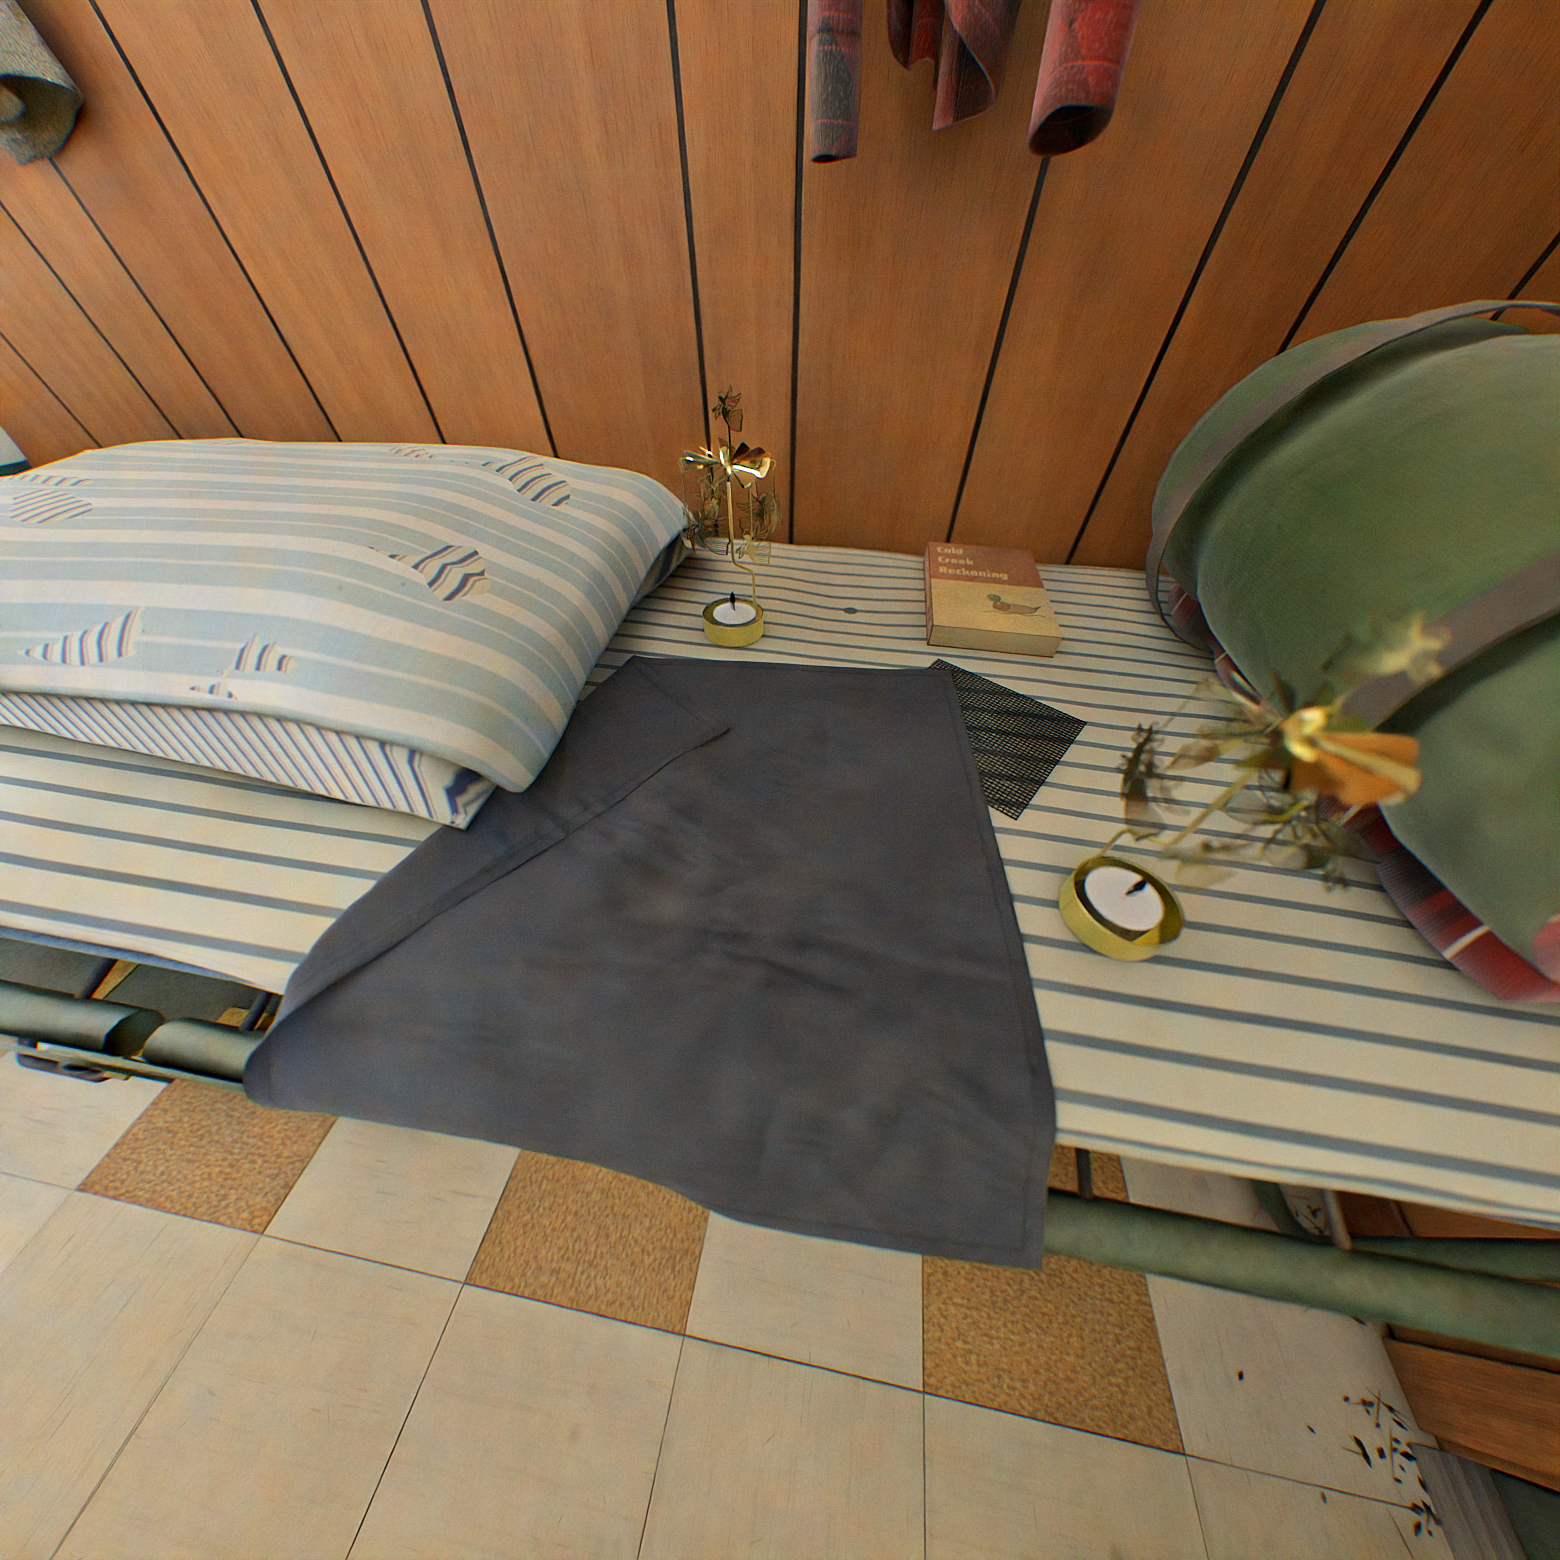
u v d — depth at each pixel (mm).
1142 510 573
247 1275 497
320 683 249
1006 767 340
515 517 350
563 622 324
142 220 520
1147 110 378
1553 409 213
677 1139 232
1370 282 423
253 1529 401
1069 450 542
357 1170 553
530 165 448
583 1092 237
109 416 682
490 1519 407
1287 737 168
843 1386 457
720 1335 476
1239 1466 432
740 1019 230
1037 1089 214
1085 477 558
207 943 256
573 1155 239
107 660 264
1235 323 453
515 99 422
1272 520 293
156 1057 259
